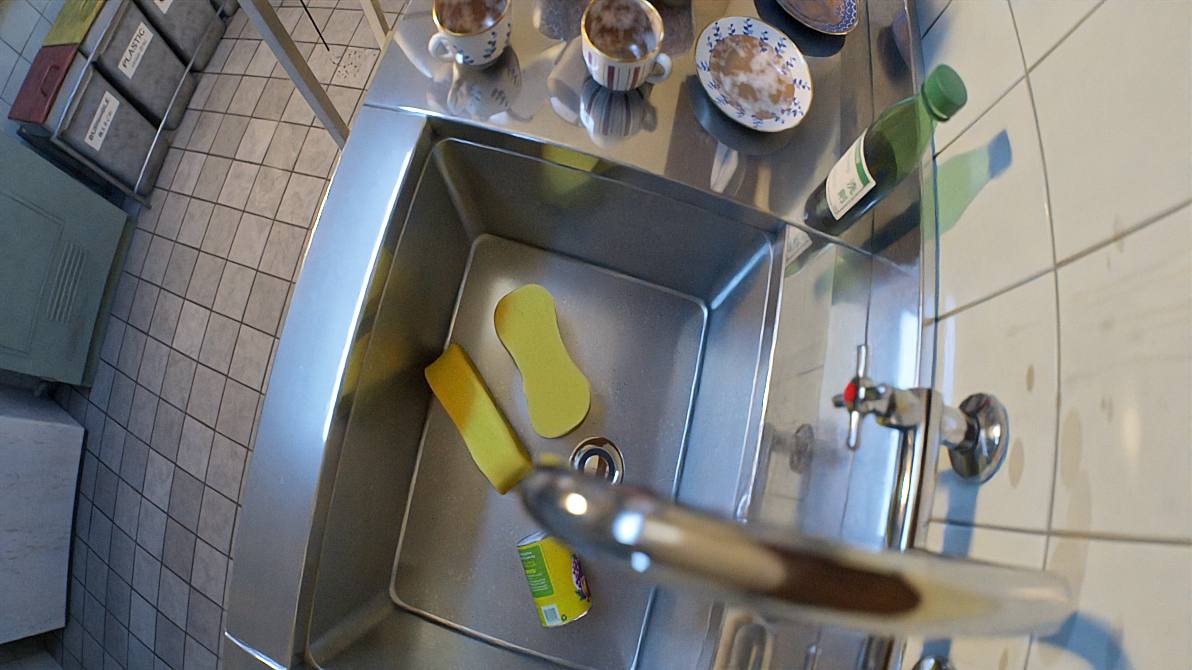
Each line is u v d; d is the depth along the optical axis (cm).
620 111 47.0
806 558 10.3
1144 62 14.1
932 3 39.5
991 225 29.6
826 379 43.2
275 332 126.1
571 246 67.4
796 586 10.1
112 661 101.4
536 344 63.1
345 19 146.4
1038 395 22.6
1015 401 24.7
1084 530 16.7
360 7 147.4
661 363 69.0
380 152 45.2
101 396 118.0
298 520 38.7
